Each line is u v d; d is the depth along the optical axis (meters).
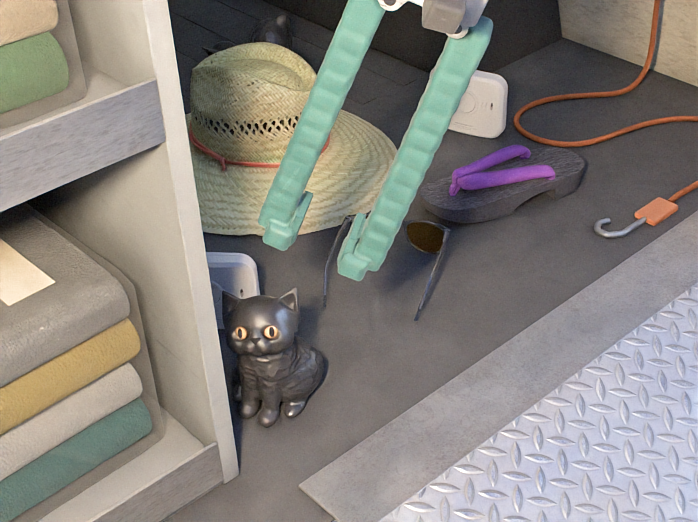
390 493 1.001
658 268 1.269
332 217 1.380
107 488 0.974
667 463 1.074
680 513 1.039
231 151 1.412
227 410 0.976
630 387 1.128
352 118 1.586
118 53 0.786
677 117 1.561
